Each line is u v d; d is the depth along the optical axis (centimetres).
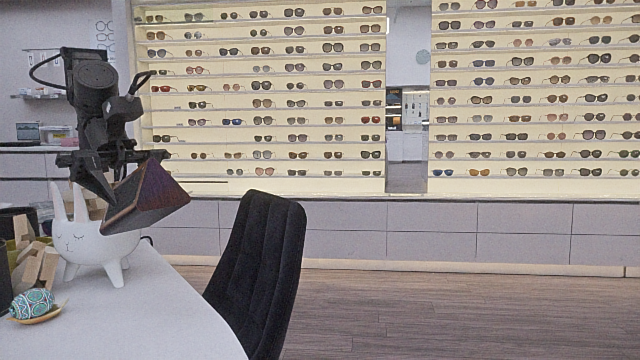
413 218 292.0
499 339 206.8
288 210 108.0
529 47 276.0
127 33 297.6
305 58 305.3
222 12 311.0
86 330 60.8
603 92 289.3
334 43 289.8
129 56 300.1
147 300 71.1
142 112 64.5
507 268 295.3
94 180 65.1
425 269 301.9
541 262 286.2
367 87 291.1
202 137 325.4
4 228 88.1
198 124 308.2
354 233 298.1
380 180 314.4
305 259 311.0
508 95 296.4
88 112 67.5
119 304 69.6
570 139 288.3
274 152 314.0
